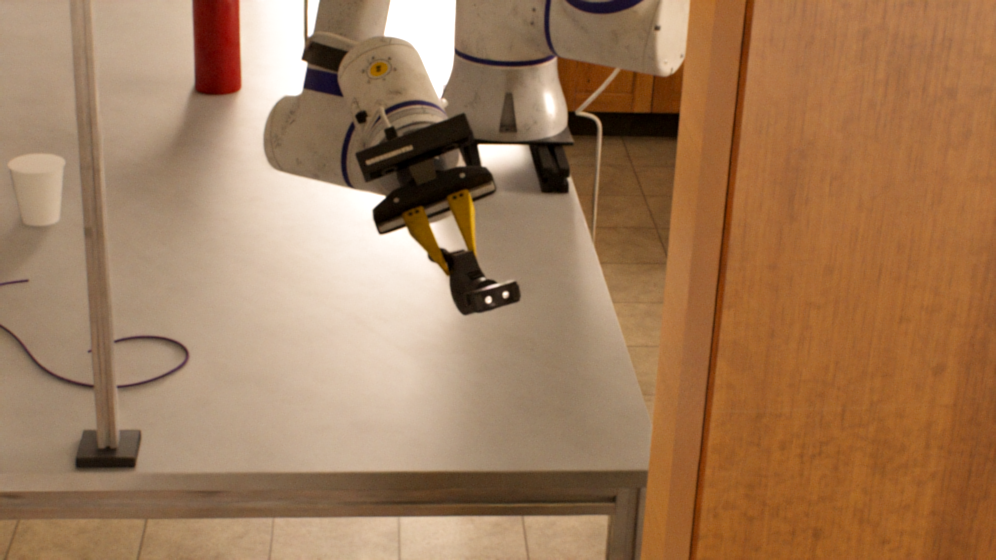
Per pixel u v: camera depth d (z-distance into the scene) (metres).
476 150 2.528
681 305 0.808
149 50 3.050
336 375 1.950
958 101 0.694
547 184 2.485
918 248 0.720
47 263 2.198
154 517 1.773
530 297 2.162
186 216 2.359
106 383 1.728
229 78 2.833
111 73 2.921
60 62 2.966
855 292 0.727
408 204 1.831
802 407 0.748
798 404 0.748
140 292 2.130
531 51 2.521
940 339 0.739
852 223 0.713
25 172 2.263
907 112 0.694
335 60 2.044
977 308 0.734
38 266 2.189
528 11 2.464
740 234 0.712
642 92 4.958
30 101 2.773
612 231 4.436
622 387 1.951
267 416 1.857
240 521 3.116
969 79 0.690
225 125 2.704
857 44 0.681
